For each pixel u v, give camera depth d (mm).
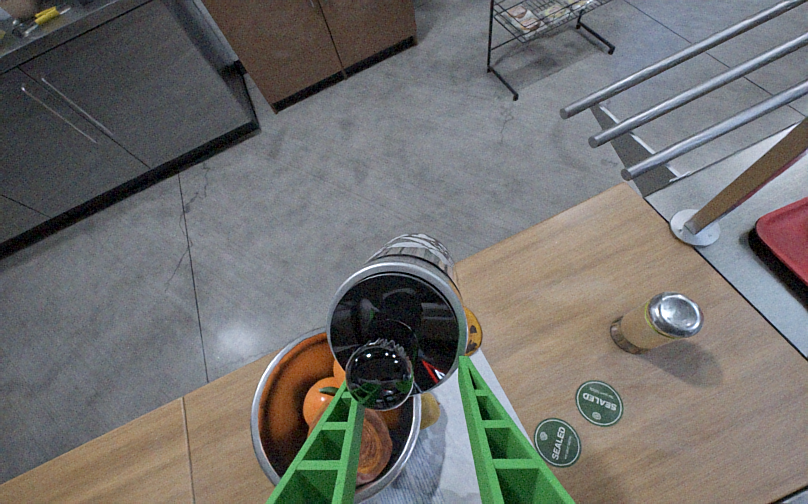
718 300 498
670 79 1678
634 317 440
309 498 104
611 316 518
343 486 93
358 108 2049
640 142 638
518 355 522
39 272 2025
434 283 145
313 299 1576
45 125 1611
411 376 113
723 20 1762
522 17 1634
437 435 499
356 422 116
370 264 152
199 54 1624
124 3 1356
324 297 1569
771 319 475
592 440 460
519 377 509
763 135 1461
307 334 489
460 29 2160
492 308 560
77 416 1575
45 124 1608
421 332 145
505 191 1606
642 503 423
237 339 1571
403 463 420
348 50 2009
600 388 482
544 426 477
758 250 515
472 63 2009
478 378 130
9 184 1760
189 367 1562
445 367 146
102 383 1621
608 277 543
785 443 419
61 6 1377
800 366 447
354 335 150
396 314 143
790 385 441
